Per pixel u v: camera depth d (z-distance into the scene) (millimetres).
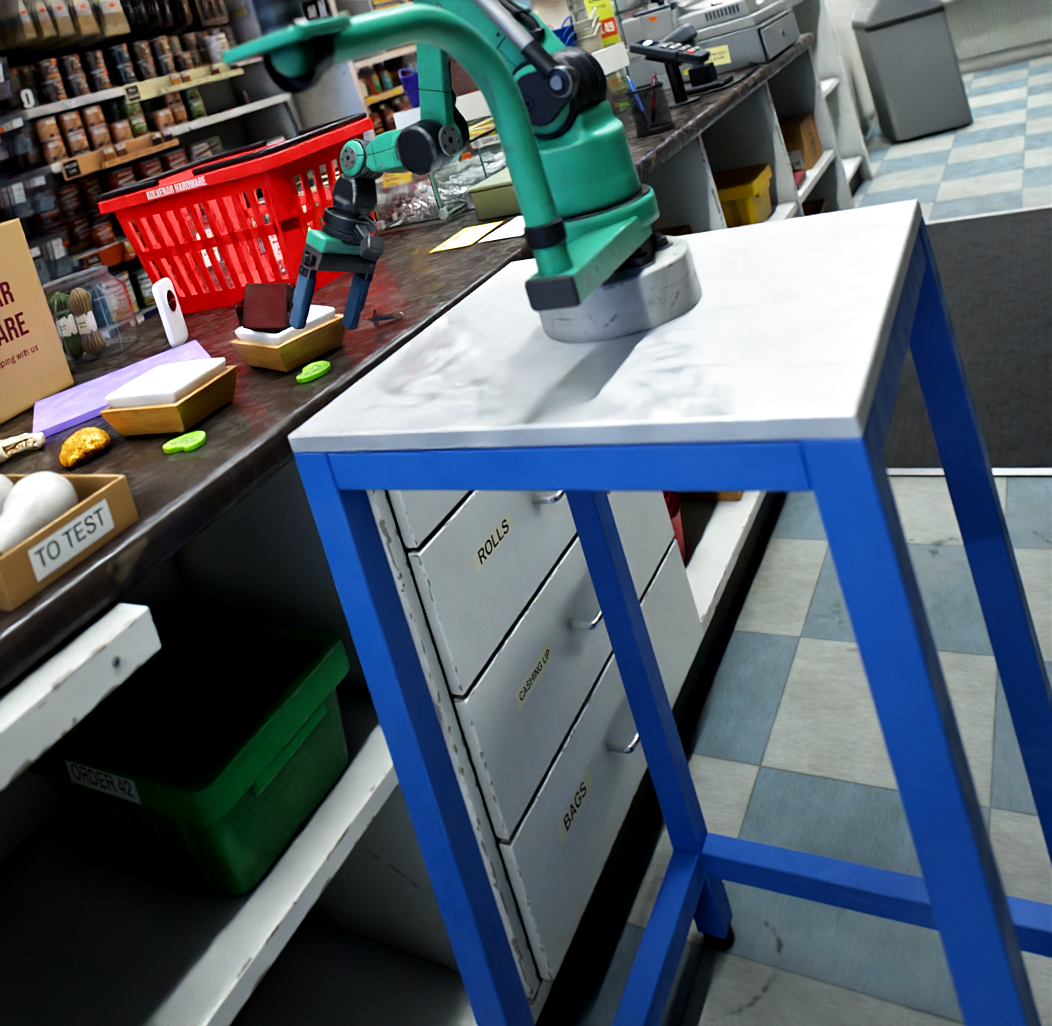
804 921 1198
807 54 3097
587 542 1163
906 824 1282
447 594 1080
